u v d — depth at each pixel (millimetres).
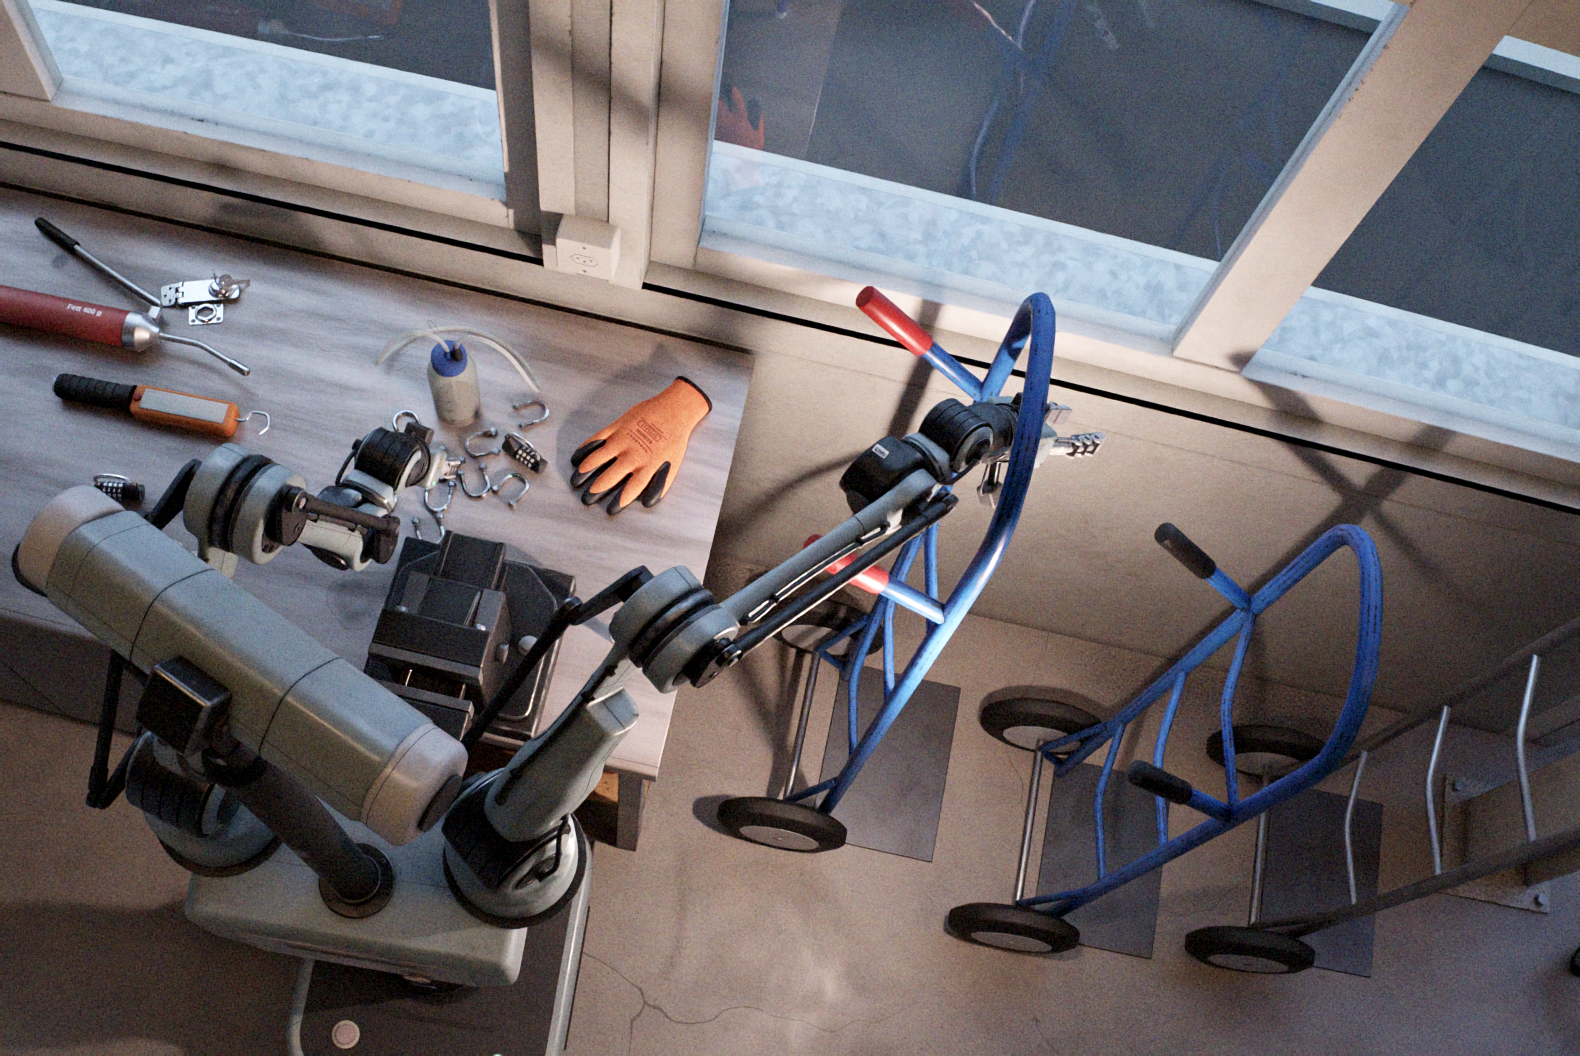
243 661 1049
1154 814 3104
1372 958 3044
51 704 2787
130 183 2294
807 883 2981
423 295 2360
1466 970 3054
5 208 2338
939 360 1918
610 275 2188
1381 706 3249
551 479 2268
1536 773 2924
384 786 1035
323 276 2354
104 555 1065
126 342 2229
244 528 1440
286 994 2790
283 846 1782
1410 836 3152
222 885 1757
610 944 2895
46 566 1072
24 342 2256
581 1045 2818
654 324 2388
